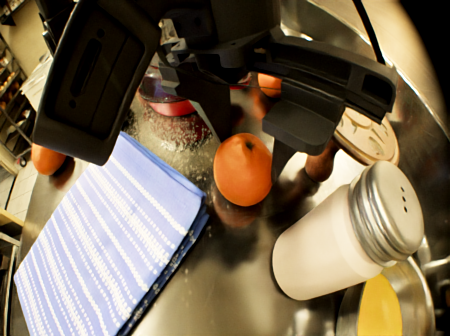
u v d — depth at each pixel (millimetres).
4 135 1292
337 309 120
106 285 134
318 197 161
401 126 131
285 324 123
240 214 161
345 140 87
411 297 82
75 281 136
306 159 164
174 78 110
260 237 152
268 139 193
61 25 162
